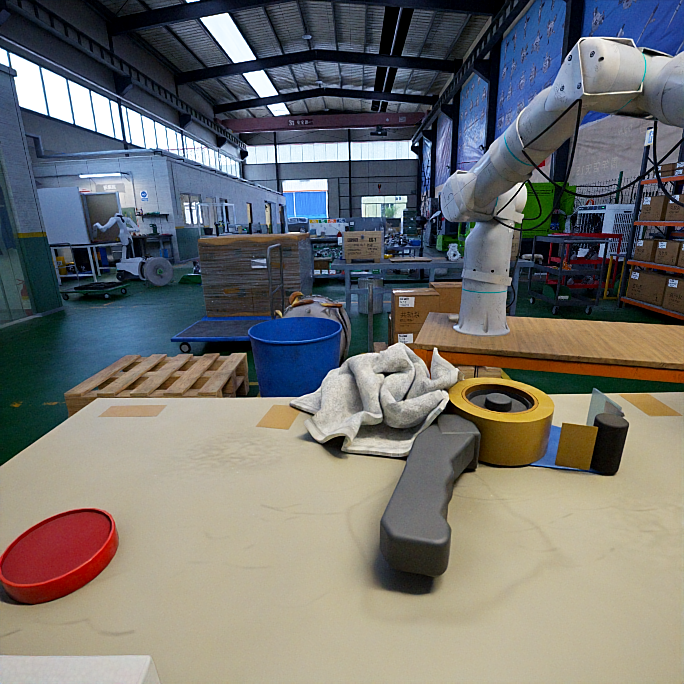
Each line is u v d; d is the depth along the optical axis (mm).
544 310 4486
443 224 11960
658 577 249
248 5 14033
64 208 7030
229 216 16019
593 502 320
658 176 608
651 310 4381
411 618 231
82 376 2820
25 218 4582
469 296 1063
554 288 4687
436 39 17658
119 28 14353
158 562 273
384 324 4041
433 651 211
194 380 2055
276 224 25015
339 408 444
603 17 8103
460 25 16211
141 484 359
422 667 203
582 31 8972
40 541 275
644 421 445
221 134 25471
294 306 2590
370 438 420
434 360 470
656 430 425
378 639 219
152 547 287
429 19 15976
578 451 354
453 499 331
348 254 4253
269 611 237
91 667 135
